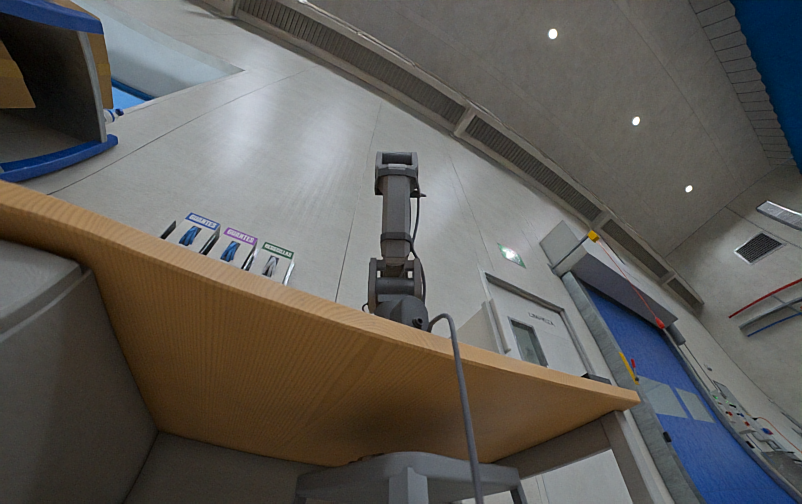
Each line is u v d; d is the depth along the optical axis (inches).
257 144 66.19
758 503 70.32
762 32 217.66
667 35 250.40
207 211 44.53
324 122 98.12
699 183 374.84
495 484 13.60
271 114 81.47
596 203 266.76
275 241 48.54
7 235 7.15
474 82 292.85
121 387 12.56
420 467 11.06
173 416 18.02
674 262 460.89
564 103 306.62
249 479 22.44
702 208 406.47
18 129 34.22
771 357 302.90
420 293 17.27
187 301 9.49
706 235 420.25
